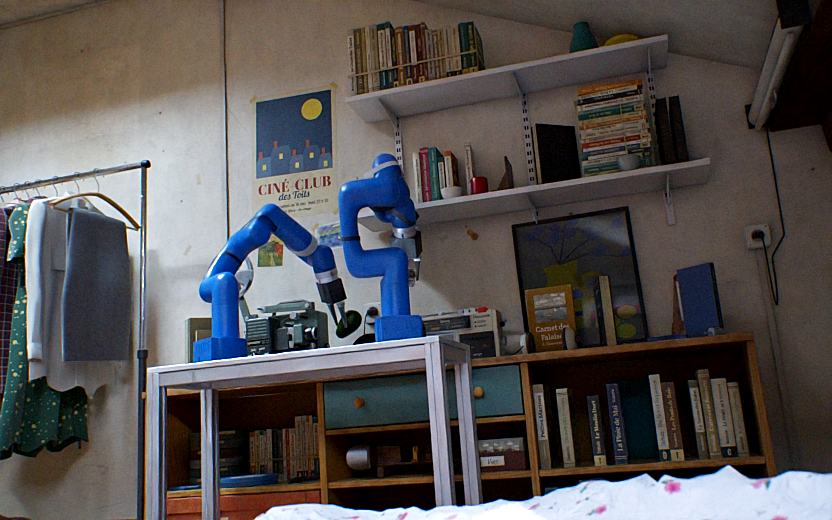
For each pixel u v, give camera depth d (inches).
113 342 110.04
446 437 74.13
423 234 109.99
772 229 97.07
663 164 98.36
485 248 107.03
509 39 112.16
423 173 106.03
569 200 102.90
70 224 109.14
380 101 107.30
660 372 96.67
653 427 91.33
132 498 114.71
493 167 109.02
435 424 74.67
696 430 83.03
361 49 109.69
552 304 95.04
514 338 103.47
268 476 97.10
